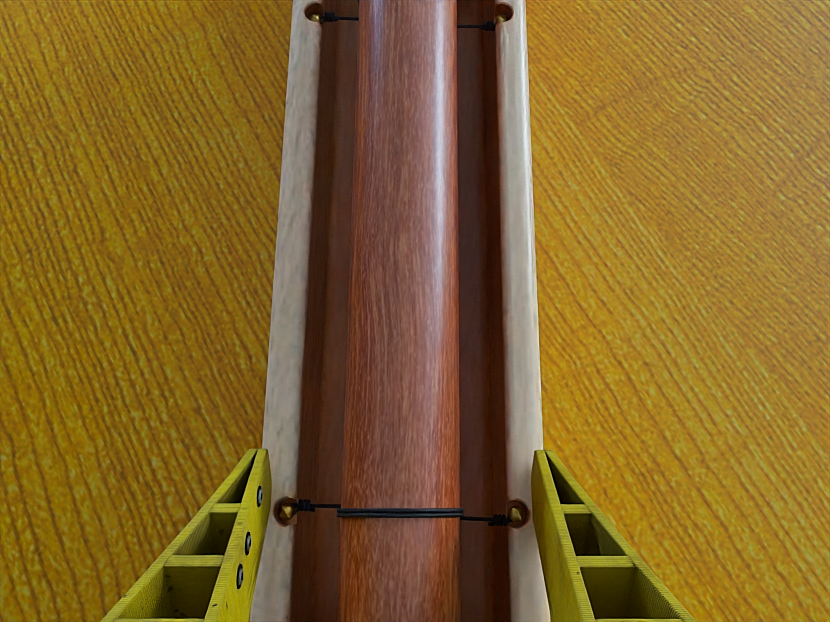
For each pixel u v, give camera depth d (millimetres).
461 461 195
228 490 141
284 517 158
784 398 208
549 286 218
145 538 198
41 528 199
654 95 237
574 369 211
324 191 203
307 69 188
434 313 152
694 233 223
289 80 188
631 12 246
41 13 248
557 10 246
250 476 144
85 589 195
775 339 213
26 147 233
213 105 237
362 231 159
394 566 136
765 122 234
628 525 198
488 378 200
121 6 248
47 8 248
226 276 220
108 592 195
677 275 219
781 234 223
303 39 190
